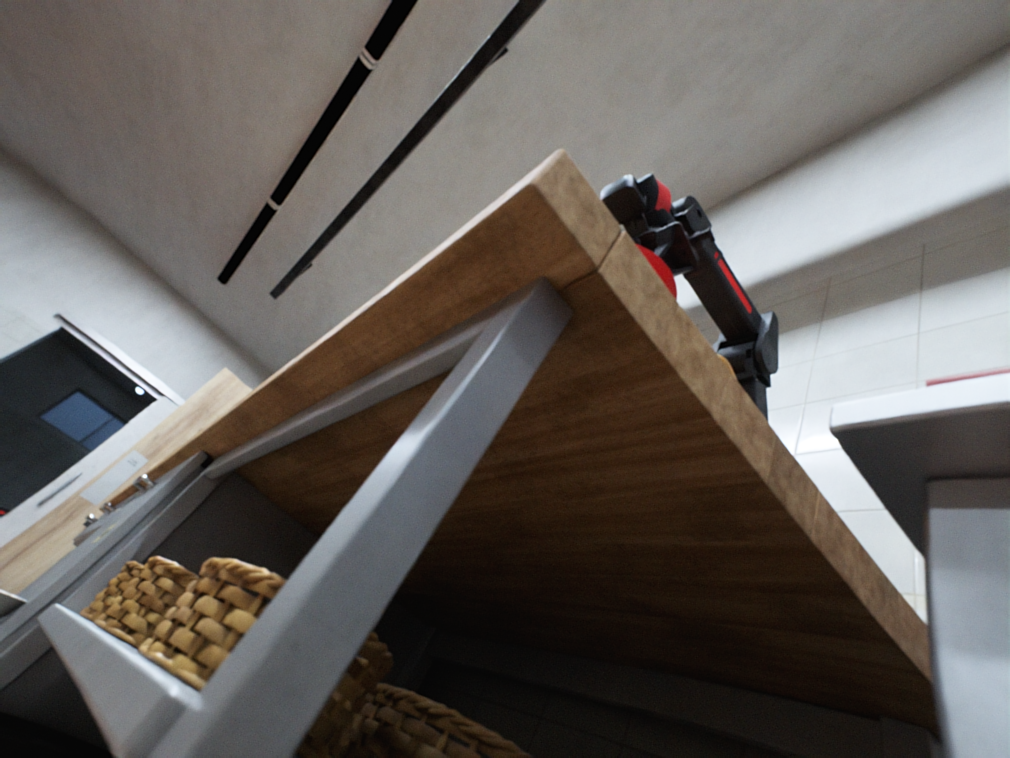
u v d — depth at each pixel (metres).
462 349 0.452
